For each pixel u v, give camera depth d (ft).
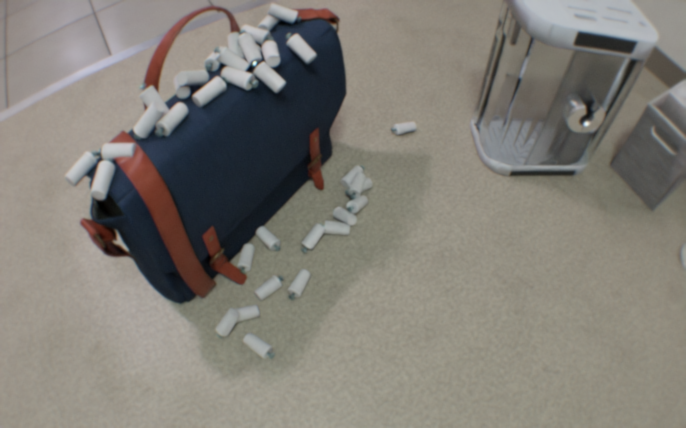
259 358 2.164
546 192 2.749
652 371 2.094
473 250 2.514
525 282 2.408
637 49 1.950
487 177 2.797
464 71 3.361
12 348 2.089
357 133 2.964
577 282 2.407
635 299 2.342
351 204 2.541
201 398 2.040
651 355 2.147
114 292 2.319
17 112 3.108
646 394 2.024
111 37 3.609
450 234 2.567
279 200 2.549
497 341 2.225
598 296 2.357
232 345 2.195
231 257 2.420
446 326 2.272
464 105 3.147
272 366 2.145
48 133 2.966
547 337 2.232
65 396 1.981
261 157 2.111
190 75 1.771
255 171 2.122
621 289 2.379
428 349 2.205
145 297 2.313
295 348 2.198
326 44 2.157
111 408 1.975
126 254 1.848
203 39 3.533
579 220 2.639
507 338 2.233
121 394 2.019
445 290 2.381
